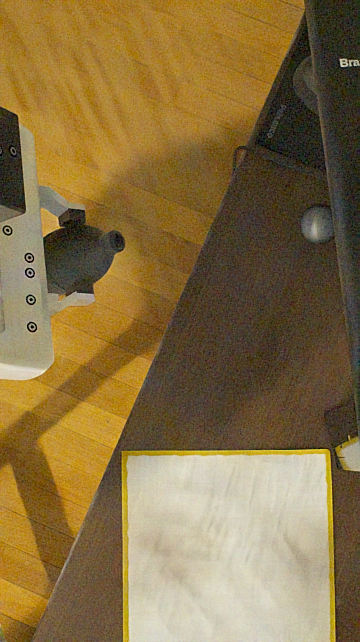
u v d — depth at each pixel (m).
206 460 0.848
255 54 1.697
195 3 1.713
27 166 0.693
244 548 0.835
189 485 0.844
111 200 1.652
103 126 1.674
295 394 0.859
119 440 0.854
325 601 0.828
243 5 1.712
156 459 0.849
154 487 0.845
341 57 0.421
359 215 0.406
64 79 1.688
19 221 0.676
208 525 0.838
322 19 0.425
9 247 0.665
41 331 0.662
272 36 1.703
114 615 0.828
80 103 1.681
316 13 0.426
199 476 0.846
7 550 1.556
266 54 1.697
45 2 1.713
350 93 0.418
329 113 0.417
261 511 0.841
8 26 1.706
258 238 0.883
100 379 1.602
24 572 1.550
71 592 0.831
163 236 1.642
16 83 1.687
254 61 1.695
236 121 1.676
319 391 0.860
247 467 0.847
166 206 1.651
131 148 1.667
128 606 0.827
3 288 0.653
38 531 1.561
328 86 0.419
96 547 0.837
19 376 0.663
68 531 1.561
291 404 0.858
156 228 1.644
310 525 0.839
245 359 0.865
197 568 0.832
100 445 1.584
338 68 0.420
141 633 0.824
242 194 0.889
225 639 0.822
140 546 0.836
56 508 1.567
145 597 0.829
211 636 0.823
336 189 0.410
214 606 0.827
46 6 1.712
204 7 1.711
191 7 1.711
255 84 1.687
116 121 1.675
